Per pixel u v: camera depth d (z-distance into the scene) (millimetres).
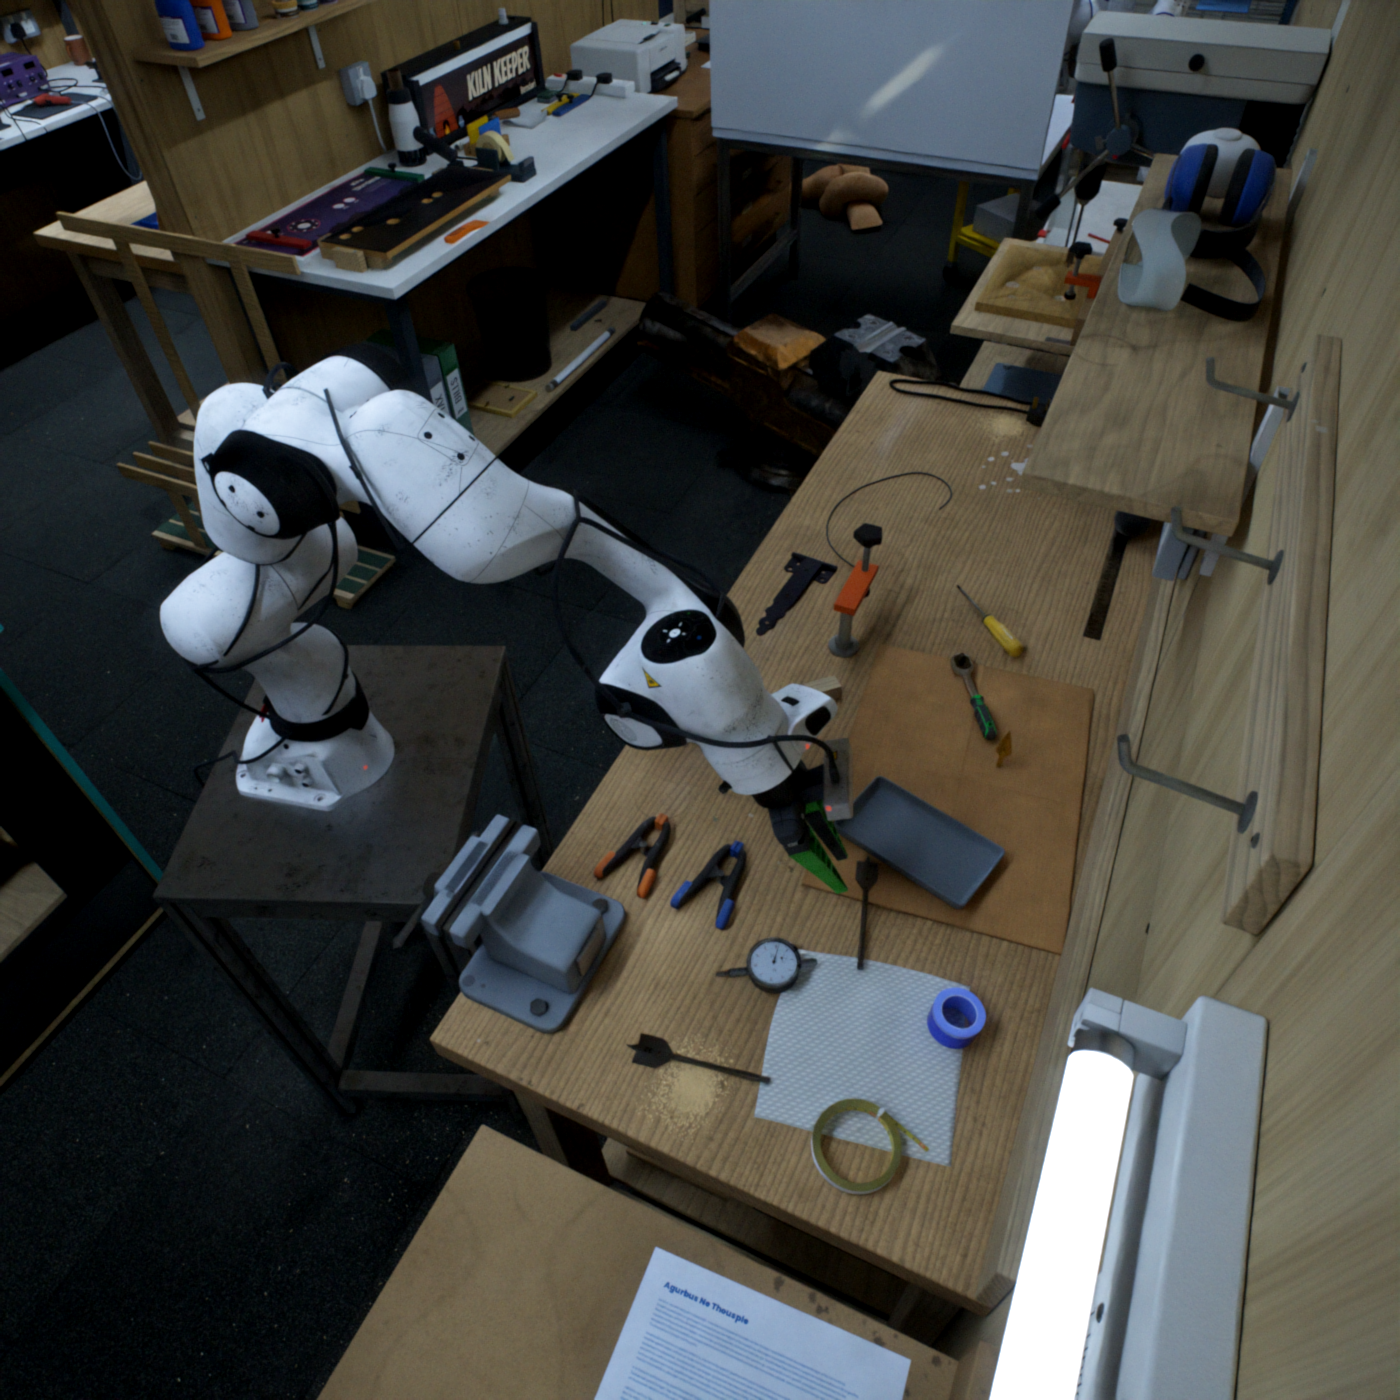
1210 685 796
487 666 1541
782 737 903
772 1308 850
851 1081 982
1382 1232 260
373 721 1381
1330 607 511
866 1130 950
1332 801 411
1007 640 1369
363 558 2928
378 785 1387
